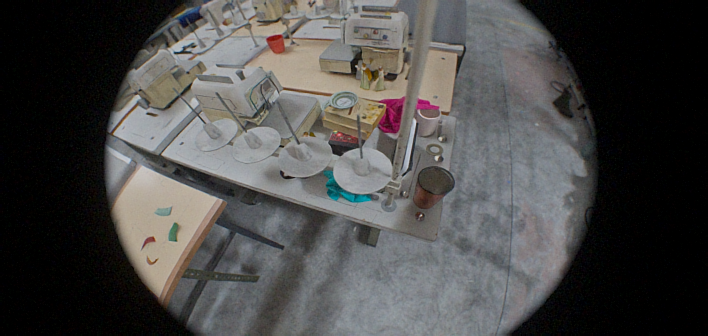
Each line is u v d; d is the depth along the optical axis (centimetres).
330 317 107.1
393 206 63.6
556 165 147.4
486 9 339.8
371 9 84.5
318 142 55.0
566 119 173.5
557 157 151.4
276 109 78.4
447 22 134.1
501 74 216.7
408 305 107.6
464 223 130.7
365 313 107.1
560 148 155.9
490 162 154.5
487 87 204.7
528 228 124.0
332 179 65.8
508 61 231.6
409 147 59.0
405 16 81.9
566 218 123.6
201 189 161.4
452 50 112.6
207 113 73.9
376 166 49.3
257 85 61.9
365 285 115.6
